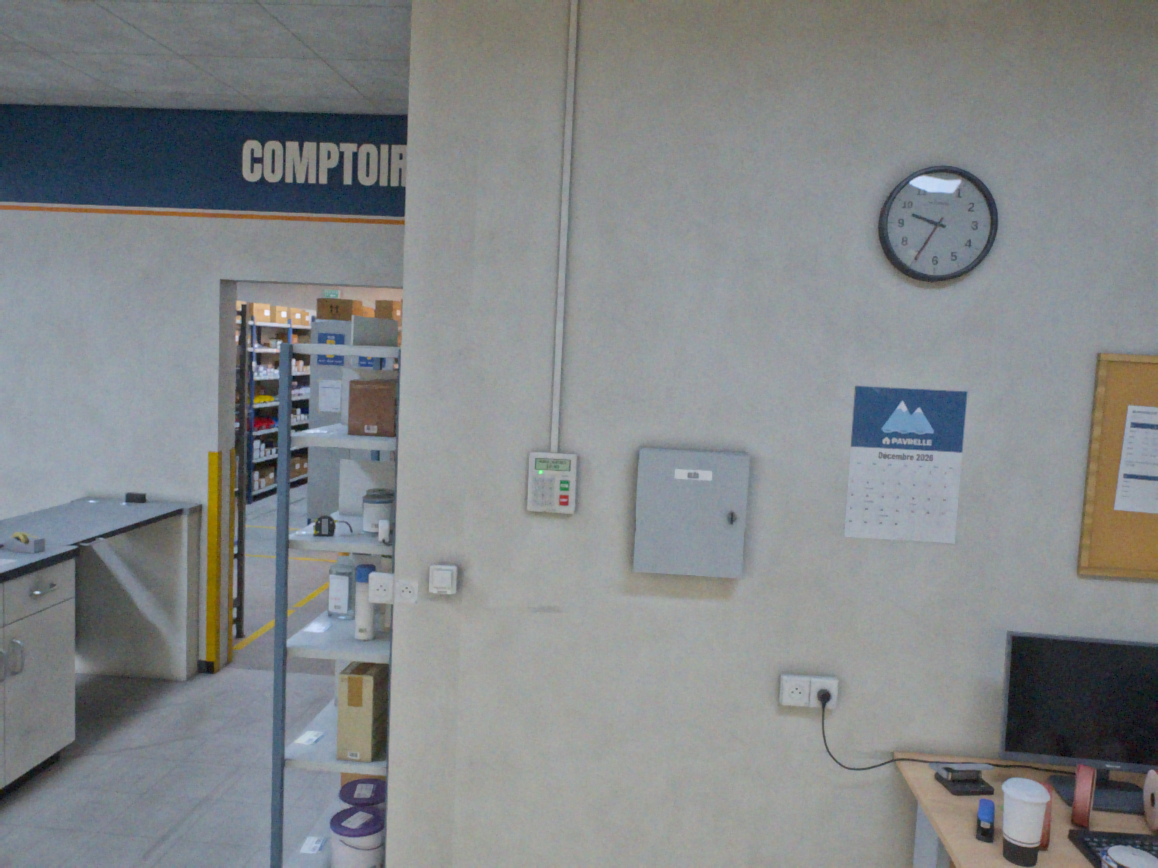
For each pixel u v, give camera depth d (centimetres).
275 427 1072.9
